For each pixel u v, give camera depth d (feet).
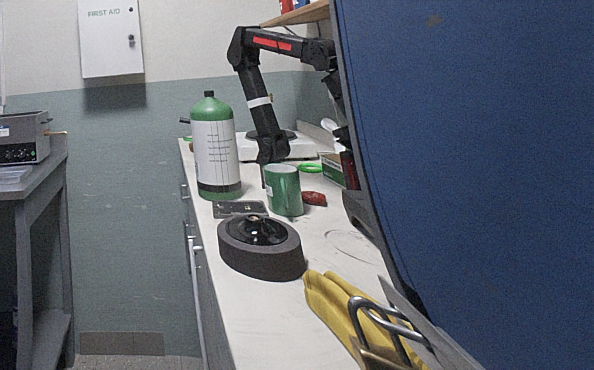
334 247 2.311
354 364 1.623
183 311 5.631
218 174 3.105
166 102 5.965
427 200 1.026
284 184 2.654
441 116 0.926
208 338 4.220
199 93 5.904
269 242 2.083
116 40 5.715
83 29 5.811
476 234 0.945
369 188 1.245
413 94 0.987
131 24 5.706
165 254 5.742
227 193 3.084
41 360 4.967
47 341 5.223
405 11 0.975
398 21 1.001
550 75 0.758
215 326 3.012
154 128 5.952
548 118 0.775
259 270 2.012
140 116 6.003
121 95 6.082
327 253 2.247
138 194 5.888
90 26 5.799
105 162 6.013
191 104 5.905
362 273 2.103
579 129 0.754
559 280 0.859
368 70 1.151
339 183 3.236
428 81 0.938
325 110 4.678
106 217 5.925
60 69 6.281
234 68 3.605
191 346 5.579
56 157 5.604
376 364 1.206
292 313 1.793
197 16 6.032
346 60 1.272
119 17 5.745
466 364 1.092
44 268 5.989
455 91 0.884
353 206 2.441
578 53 0.732
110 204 5.936
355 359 1.629
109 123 6.065
